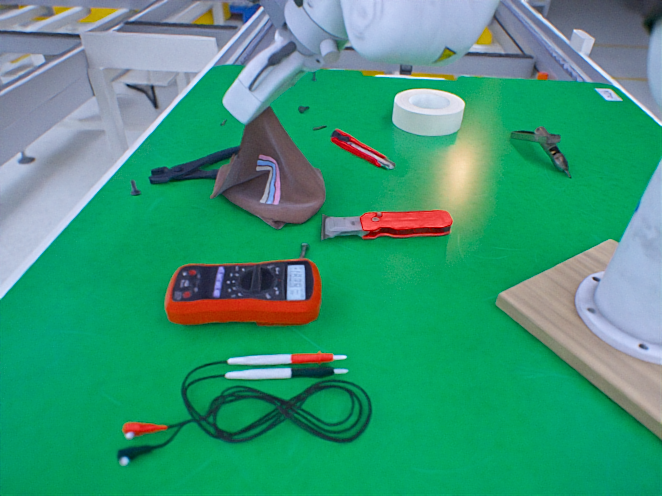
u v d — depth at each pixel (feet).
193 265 1.661
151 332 1.585
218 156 2.504
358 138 2.794
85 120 7.356
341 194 2.298
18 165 7.807
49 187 7.290
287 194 2.226
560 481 1.221
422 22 1.319
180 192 2.280
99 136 8.721
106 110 4.430
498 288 1.793
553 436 1.319
